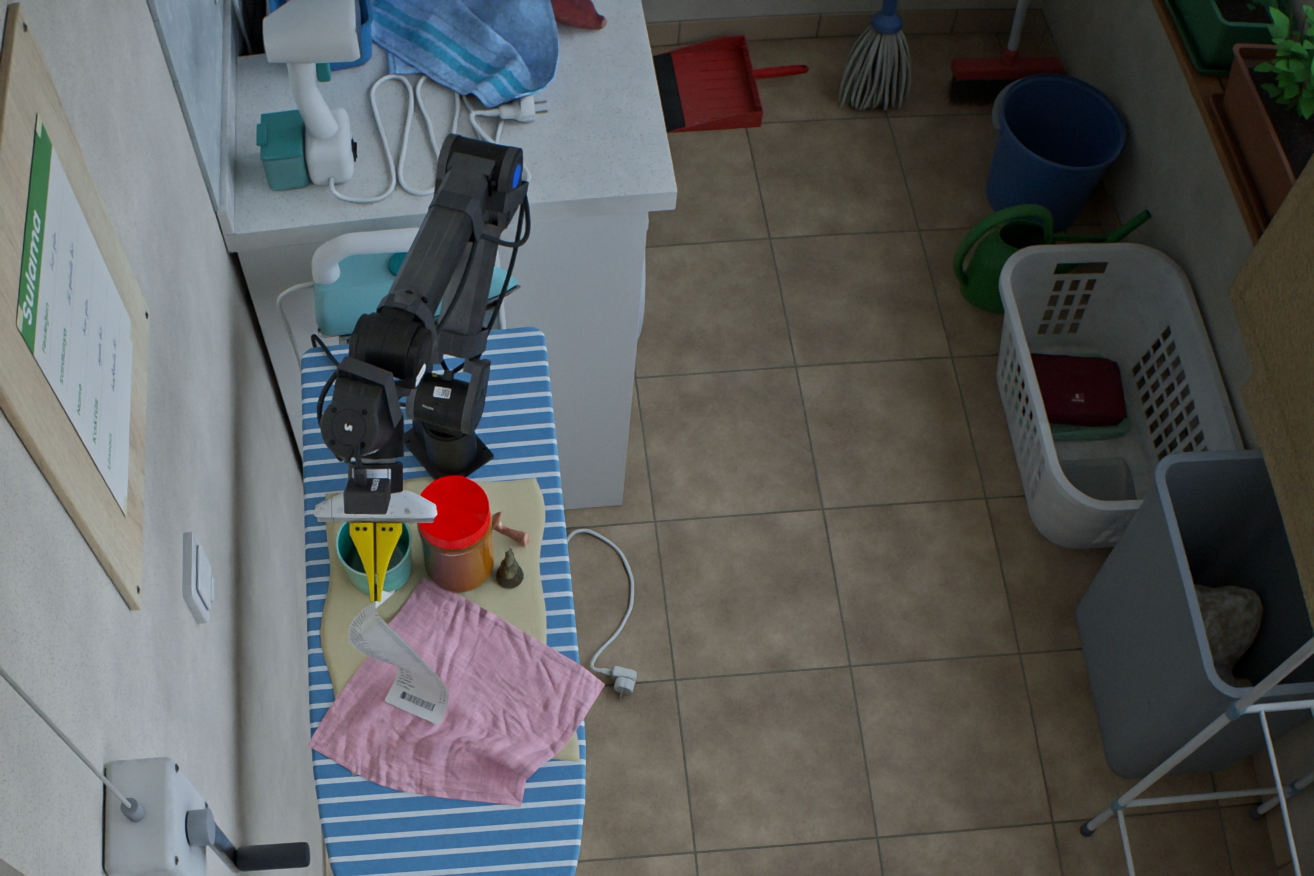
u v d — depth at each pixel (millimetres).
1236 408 2386
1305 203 581
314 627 1740
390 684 1703
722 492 2717
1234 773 2433
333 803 1664
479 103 1962
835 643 2594
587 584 2682
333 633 1734
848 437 2730
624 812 2531
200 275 1756
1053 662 2538
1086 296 2786
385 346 1374
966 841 2449
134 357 1344
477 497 1607
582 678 1684
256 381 2149
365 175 1938
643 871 2493
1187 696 2092
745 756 2542
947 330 2788
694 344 2832
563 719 1667
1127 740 2353
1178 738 2210
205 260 1796
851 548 2652
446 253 1422
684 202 2951
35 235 1046
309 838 2354
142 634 1351
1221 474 2142
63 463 1094
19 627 999
